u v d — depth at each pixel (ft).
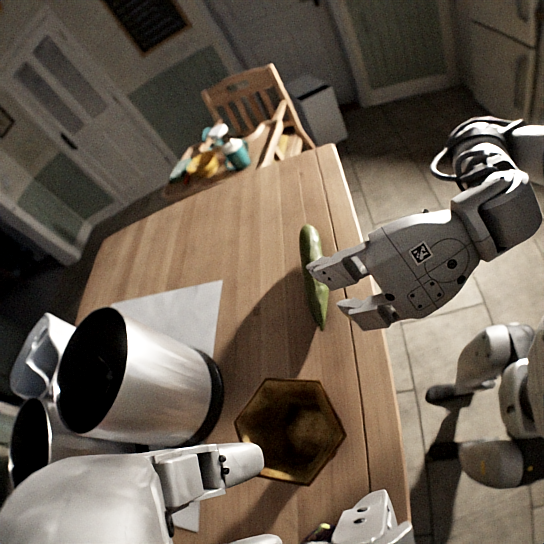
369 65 6.072
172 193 3.574
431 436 3.090
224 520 0.987
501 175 0.563
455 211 0.643
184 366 1.136
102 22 4.541
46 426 1.073
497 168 0.637
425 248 0.651
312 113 5.915
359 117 6.986
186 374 1.122
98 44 5.006
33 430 1.088
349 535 0.181
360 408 1.046
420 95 6.557
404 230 0.663
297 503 0.936
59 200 9.239
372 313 0.846
